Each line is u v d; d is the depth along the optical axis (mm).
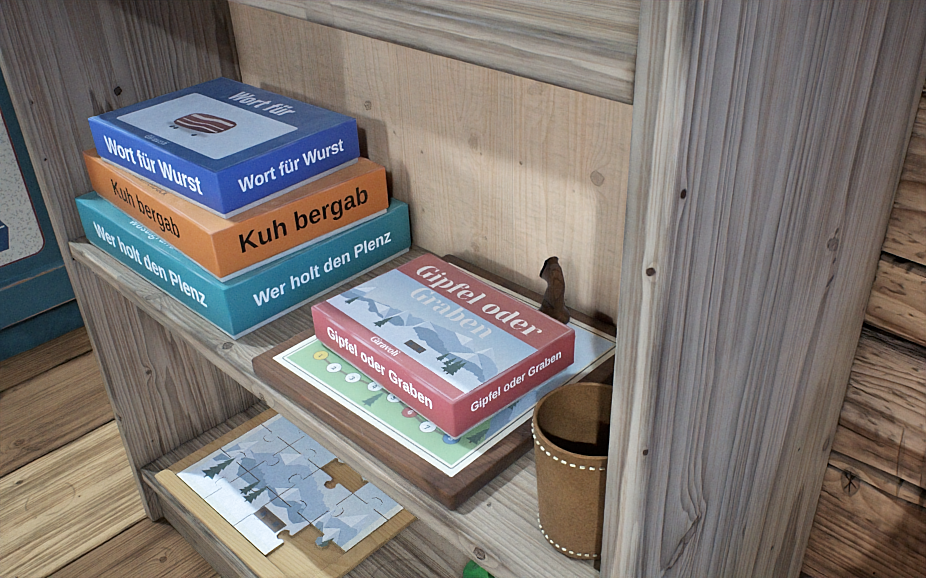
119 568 1120
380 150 894
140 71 945
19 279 1455
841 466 663
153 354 1087
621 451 416
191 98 886
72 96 902
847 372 604
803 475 618
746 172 373
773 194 402
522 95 719
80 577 1110
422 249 904
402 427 642
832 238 482
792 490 612
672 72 311
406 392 648
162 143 782
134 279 875
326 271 823
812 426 590
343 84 894
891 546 660
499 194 789
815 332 521
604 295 744
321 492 1072
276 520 1035
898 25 438
